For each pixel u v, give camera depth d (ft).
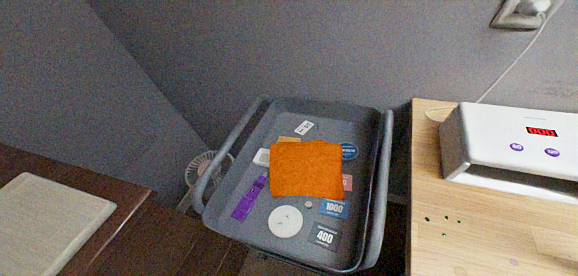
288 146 1.824
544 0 1.004
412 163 1.321
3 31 1.557
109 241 1.000
